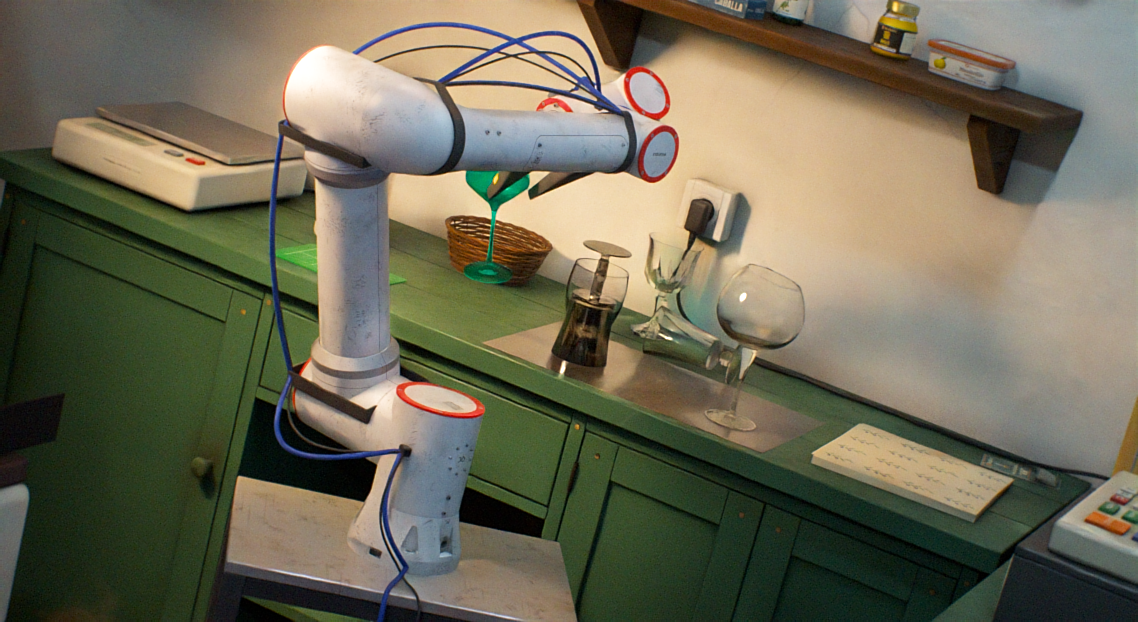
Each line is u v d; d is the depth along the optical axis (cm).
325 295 295.4
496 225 385.3
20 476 263.4
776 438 329.4
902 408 363.1
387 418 295.5
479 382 339.9
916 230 358.7
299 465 377.8
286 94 285.0
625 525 332.7
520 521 392.8
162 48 417.5
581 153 294.3
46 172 369.3
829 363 367.7
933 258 358.0
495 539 314.5
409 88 277.1
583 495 334.4
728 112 370.4
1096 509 273.1
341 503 312.8
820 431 338.9
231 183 372.2
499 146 282.0
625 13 368.5
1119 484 286.4
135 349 367.8
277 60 406.8
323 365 298.8
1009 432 355.8
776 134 367.2
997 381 355.7
